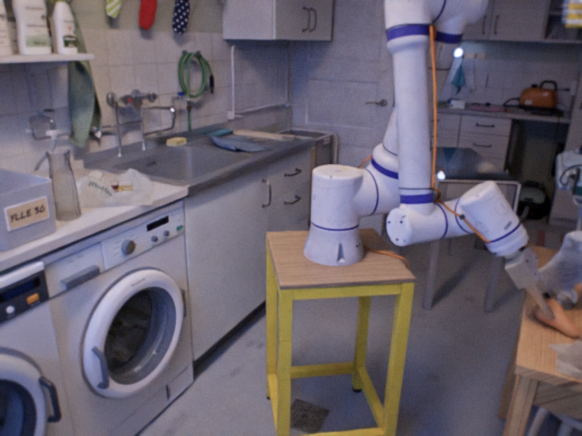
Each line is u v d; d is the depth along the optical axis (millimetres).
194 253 1909
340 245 1523
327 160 3463
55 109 1907
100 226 1429
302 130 3557
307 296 1418
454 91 4546
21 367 1226
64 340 1414
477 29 3993
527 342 1156
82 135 1966
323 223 1503
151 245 1673
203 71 2576
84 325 1473
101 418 1609
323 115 3591
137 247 1613
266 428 1857
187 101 2399
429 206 1218
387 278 1443
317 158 3323
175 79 2492
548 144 4314
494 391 2075
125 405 1706
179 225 1791
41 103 1848
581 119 3625
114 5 1985
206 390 2053
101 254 1478
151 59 2317
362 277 1446
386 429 1648
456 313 2678
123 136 2249
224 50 2815
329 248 1512
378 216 3625
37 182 1330
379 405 1791
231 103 2976
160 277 1687
